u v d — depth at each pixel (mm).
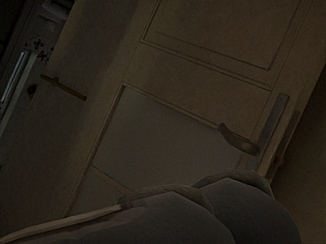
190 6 2618
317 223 2233
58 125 3284
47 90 3426
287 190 2345
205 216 60
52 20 8187
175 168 2448
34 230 60
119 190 2612
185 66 2537
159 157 2523
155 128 2584
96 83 2974
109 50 2977
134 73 2735
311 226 2245
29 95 8469
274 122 2161
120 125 2733
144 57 2720
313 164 2304
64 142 3216
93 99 2958
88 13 3373
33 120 3436
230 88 2347
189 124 2463
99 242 57
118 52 2848
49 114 3358
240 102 2296
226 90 2357
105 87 2840
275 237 70
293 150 2373
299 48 2187
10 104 8495
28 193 3295
